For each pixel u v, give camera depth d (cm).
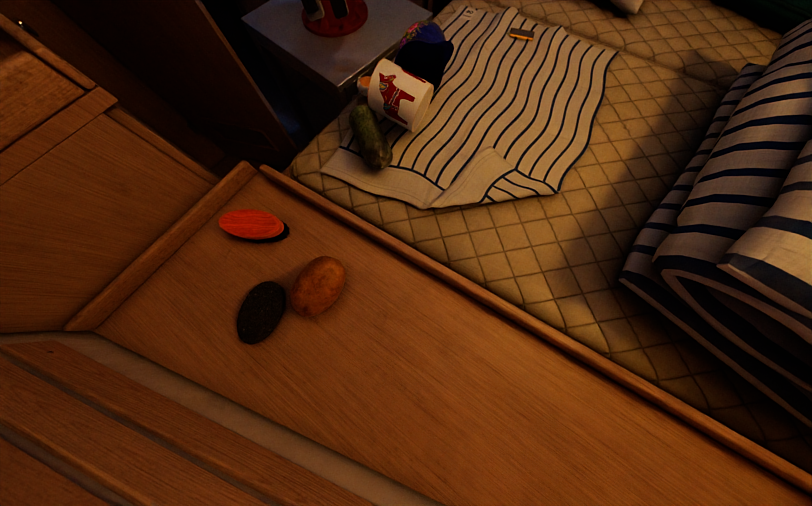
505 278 36.5
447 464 29.9
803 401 27.1
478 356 33.8
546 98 47.2
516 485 29.1
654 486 28.7
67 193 26.8
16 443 18.5
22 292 28.2
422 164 42.7
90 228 30.1
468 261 37.5
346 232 40.5
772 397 28.2
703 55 51.1
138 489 17.9
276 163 128.5
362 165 43.0
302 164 44.3
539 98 47.2
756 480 28.7
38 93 21.8
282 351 34.6
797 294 20.0
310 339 35.1
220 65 73.9
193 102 96.0
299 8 69.3
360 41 64.0
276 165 131.3
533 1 58.4
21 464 16.7
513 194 39.0
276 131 99.8
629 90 48.0
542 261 37.2
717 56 50.8
